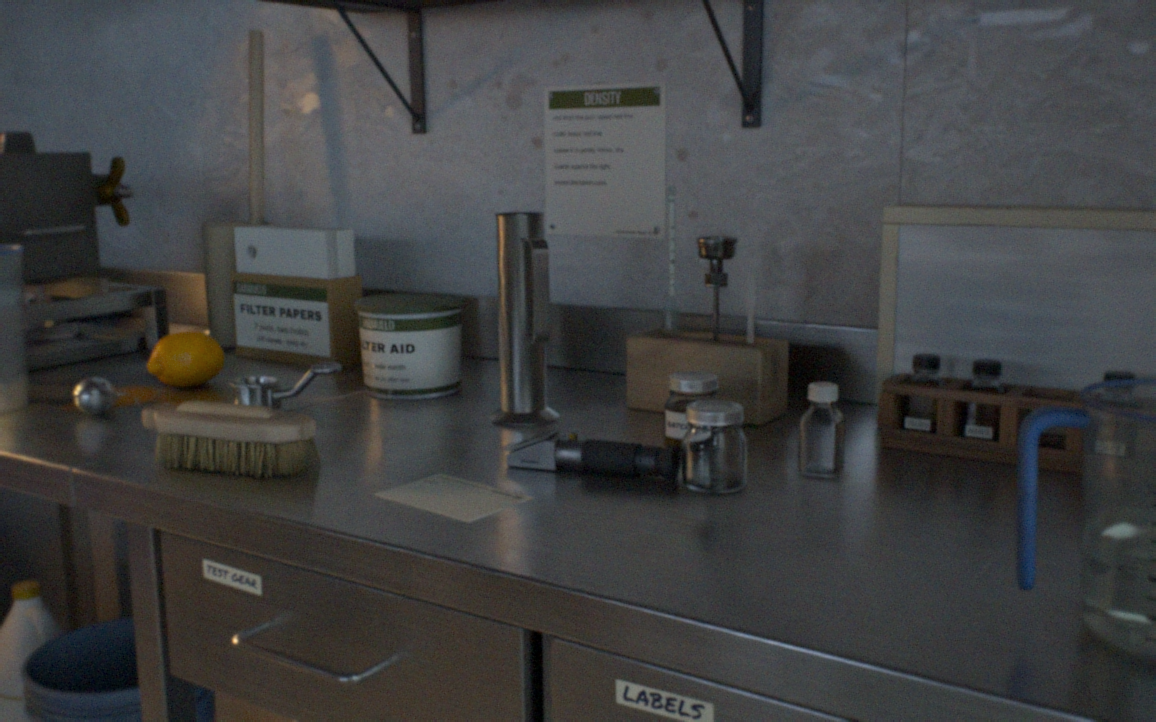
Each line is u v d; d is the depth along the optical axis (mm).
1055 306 1132
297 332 1634
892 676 682
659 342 1302
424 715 917
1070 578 815
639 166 1510
